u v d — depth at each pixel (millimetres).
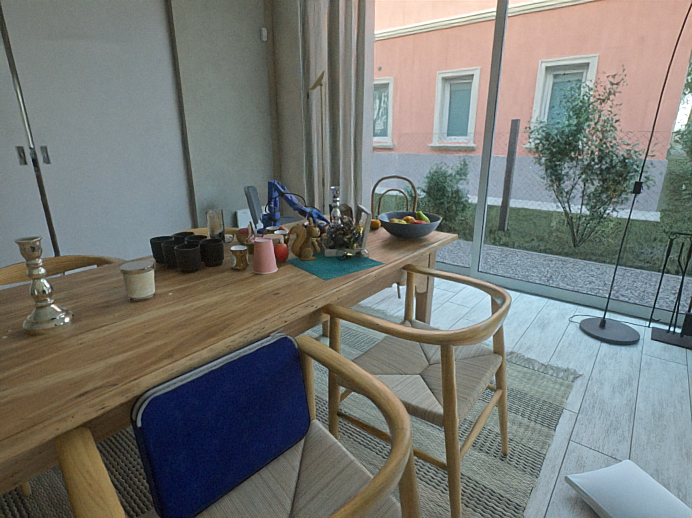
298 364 1004
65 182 2715
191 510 809
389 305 2928
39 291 936
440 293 3150
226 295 1164
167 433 768
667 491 1287
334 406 1324
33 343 896
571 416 1762
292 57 3673
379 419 1737
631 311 2734
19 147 2497
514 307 2889
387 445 1591
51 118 2588
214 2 3239
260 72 3719
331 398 1315
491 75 2935
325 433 1037
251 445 902
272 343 939
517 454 1544
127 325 979
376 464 1495
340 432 1662
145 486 1406
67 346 882
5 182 2465
